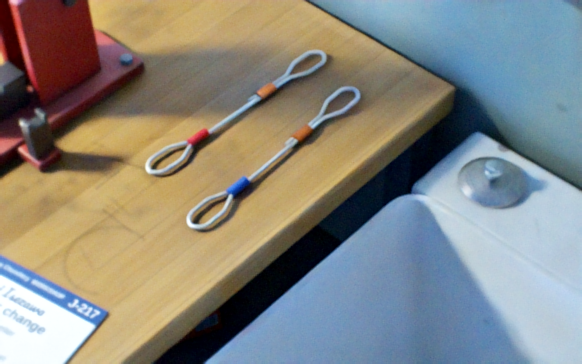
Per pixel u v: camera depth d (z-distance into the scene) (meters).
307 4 1.222
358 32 1.188
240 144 1.073
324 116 1.090
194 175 1.046
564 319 1.022
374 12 1.178
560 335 1.039
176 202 1.022
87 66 1.104
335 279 1.046
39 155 1.042
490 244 1.041
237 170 1.049
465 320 1.135
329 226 1.511
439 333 1.182
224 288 0.969
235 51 1.168
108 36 1.188
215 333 1.341
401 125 1.089
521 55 1.057
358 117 1.097
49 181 1.042
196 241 0.990
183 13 1.213
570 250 1.029
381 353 1.222
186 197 1.026
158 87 1.131
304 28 1.193
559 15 0.993
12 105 1.074
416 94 1.119
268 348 1.009
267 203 1.020
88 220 1.008
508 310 1.075
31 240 0.993
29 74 1.061
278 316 0.993
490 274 1.065
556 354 1.058
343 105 1.109
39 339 0.916
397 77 1.137
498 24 1.055
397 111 1.103
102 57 1.140
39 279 0.959
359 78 1.137
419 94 1.119
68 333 0.920
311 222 1.033
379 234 1.072
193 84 1.133
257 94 1.111
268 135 1.081
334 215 1.484
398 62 1.153
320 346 1.092
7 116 1.077
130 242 0.990
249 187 1.034
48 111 1.085
